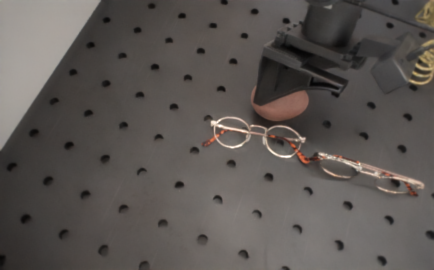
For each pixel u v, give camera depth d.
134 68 0.592
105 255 0.486
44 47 0.545
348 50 0.455
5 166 0.519
